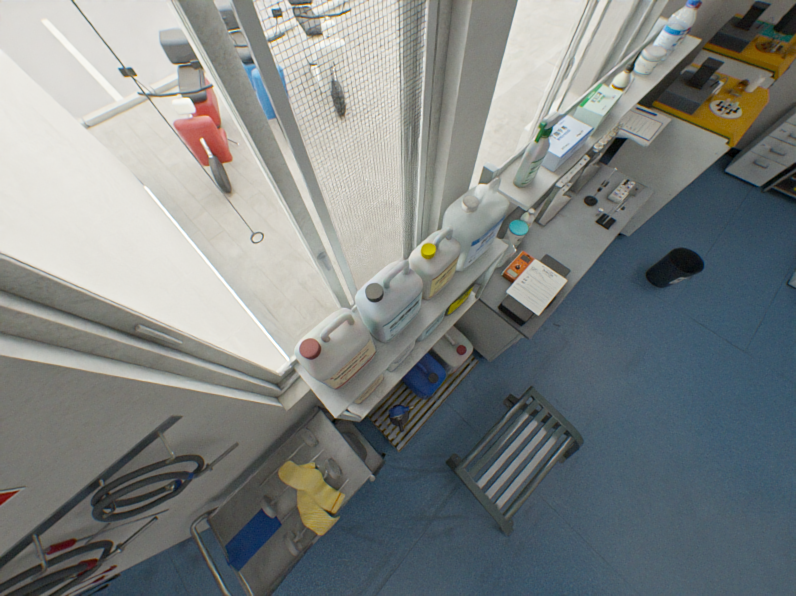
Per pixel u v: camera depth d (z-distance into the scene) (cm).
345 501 132.2
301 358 72.8
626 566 182.1
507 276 173.7
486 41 66.8
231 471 130.1
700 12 221.6
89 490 67.7
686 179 217.8
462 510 196.7
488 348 213.8
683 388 225.5
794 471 200.7
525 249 184.6
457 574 182.9
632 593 176.8
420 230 120.5
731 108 195.0
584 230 189.5
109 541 82.5
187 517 127.6
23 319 41.2
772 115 289.6
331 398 90.7
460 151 91.5
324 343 72.2
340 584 182.6
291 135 52.5
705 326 245.9
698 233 285.9
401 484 204.2
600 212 195.3
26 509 58.3
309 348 68.6
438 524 193.9
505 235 182.1
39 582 66.8
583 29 116.2
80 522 73.9
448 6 58.6
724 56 228.0
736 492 196.6
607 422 216.9
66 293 45.9
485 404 224.9
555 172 109.8
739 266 269.0
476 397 227.2
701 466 203.4
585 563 183.3
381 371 93.8
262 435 128.9
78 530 75.6
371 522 195.5
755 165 296.4
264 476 137.4
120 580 186.9
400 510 197.8
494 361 238.7
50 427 50.2
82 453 59.3
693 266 245.9
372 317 78.3
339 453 140.5
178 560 190.2
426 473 206.5
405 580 182.4
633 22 155.2
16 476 51.7
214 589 183.5
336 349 72.5
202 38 38.2
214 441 98.7
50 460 54.7
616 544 186.8
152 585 185.4
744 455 205.5
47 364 43.0
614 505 195.4
